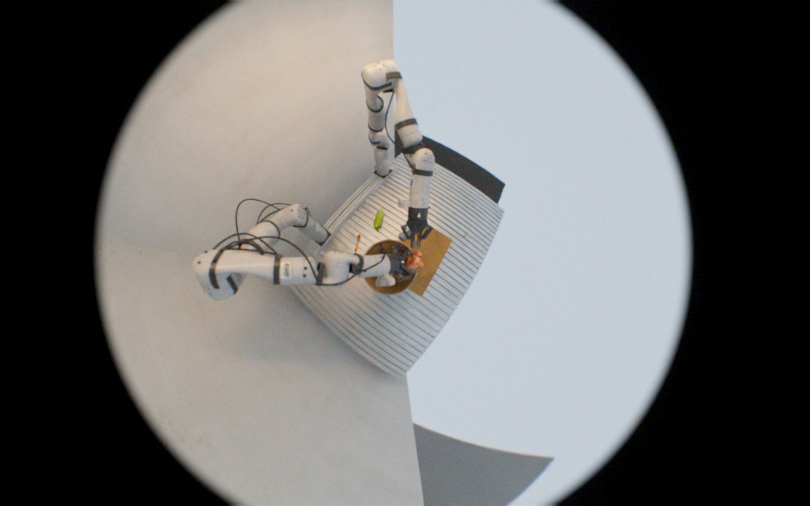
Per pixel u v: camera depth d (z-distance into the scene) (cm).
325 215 114.2
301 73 29.6
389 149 124.9
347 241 86.0
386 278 45.0
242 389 19.3
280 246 87.6
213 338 22.9
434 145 219.2
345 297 78.1
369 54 39.1
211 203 33.7
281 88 29.2
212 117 17.7
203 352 17.4
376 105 35.3
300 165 65.0
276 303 67.0
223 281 18.4
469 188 96.3
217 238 42.7
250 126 30.9
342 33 23.7
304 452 15.1
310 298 77.5
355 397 46.1
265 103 29.1
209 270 15.4
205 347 18.8
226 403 13.2
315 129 56.4
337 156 83.2
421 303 78.6
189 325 18.2
